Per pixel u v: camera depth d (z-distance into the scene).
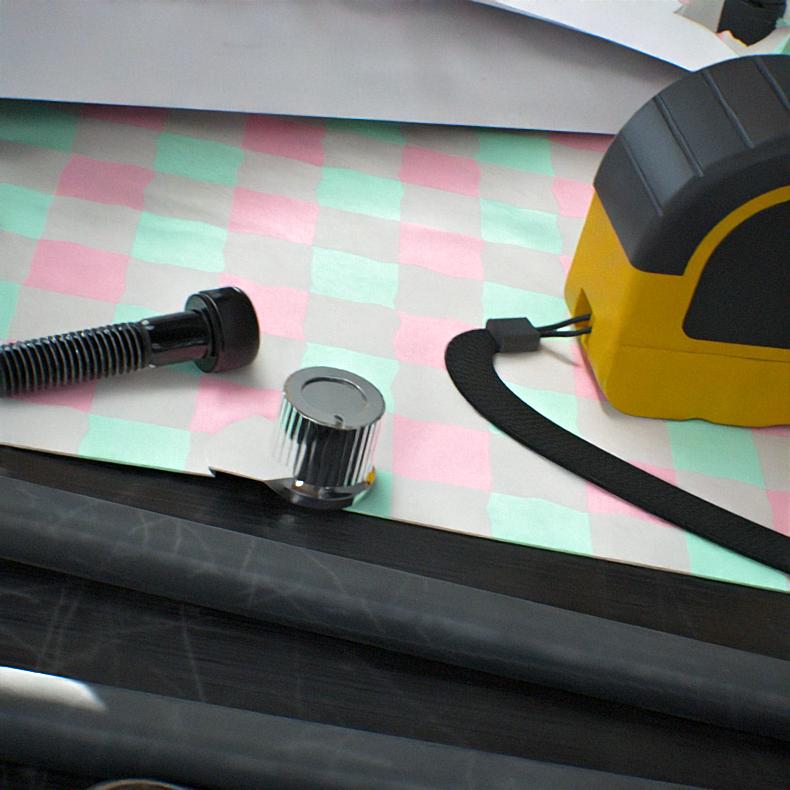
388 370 0.397
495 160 0.485
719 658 0.326
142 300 0.398
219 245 0.422
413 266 0.433
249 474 0.348
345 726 0.312
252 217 0.435
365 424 0.348
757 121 0.375
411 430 0.382
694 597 0.360
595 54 0.520
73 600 0.322
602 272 0.400
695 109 0.386
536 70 0.502
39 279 0.396
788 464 0.402
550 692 0.330
